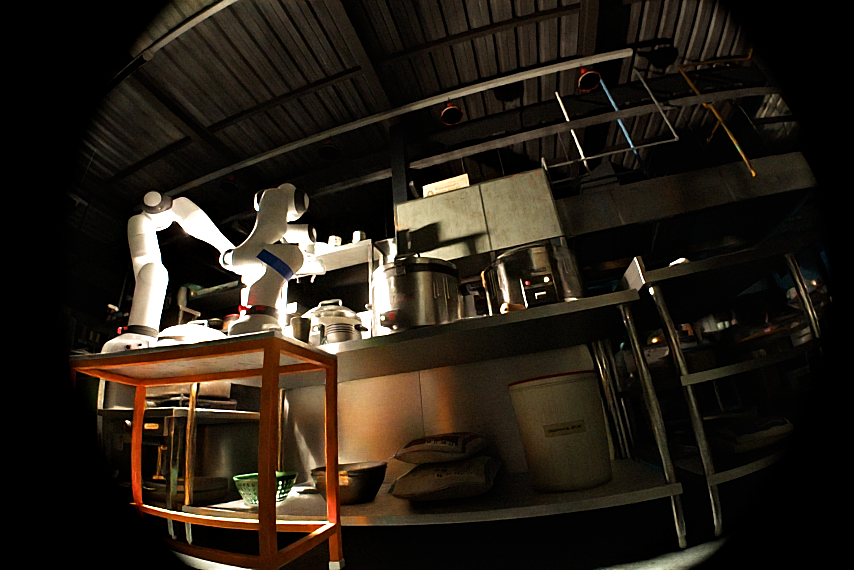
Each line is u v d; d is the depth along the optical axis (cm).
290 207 135.2
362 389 193.5
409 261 149.6
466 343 136.8
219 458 198.6
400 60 293.8
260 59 279.0
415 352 141.7
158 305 118.4
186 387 162.9
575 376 116.0
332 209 496.9
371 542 133.8
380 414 185.5
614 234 415.5
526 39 293.9
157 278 115.2
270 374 81.0
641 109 279.7
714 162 484.4
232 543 131.1
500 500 106.9
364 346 124.9
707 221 401.1
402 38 284.8
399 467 172.4
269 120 341.1
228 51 265.8
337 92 325.8
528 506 94.9
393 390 188.9
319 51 282.4
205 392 169.0
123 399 176.7
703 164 446.6
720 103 373.7
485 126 344.3
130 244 119.7
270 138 365.8
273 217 119.9
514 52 305.3
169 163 371.6
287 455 189.2
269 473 71.8
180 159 369.3
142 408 121.4
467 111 367.8
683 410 297.2
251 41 262.4
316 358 105.0
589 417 111.9
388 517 102.7
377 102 341.1
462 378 182.0
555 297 127.6
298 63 292.2
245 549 124.1
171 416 137.0
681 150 453.3
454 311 147.6
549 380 116.2
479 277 242.4
